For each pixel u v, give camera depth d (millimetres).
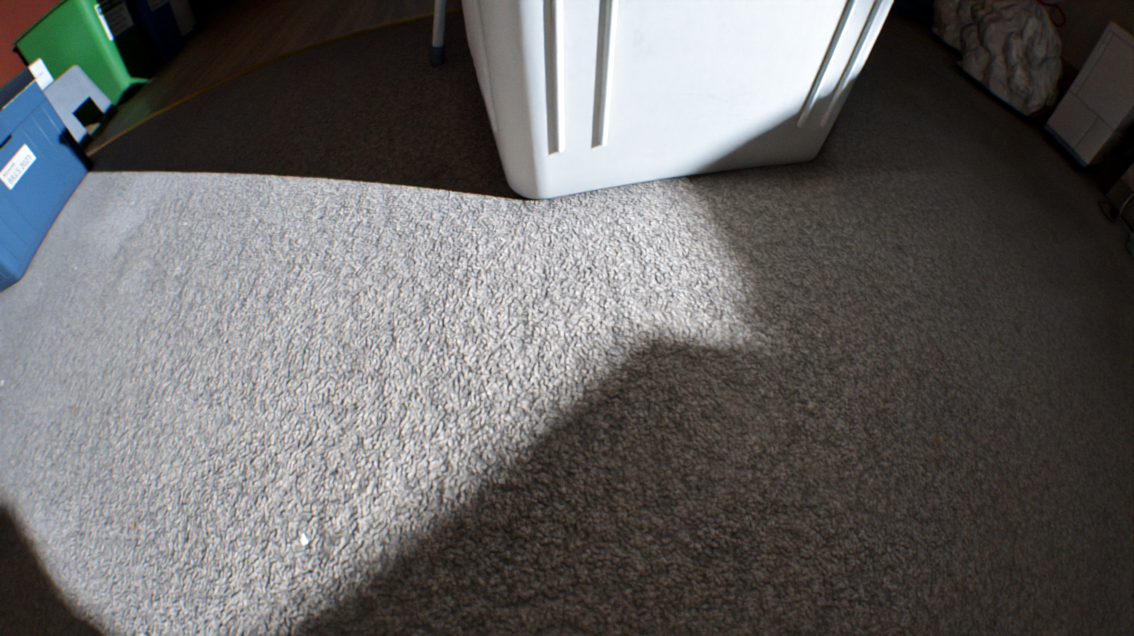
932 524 211
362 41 652
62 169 395
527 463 245
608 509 231
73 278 311
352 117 472
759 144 388
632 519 227
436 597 195
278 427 244
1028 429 245
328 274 323
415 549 210
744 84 316
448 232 352
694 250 348
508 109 293
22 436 178
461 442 251
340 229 353
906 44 933
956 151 525
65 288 300
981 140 582
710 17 253
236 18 1051
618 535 222
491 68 274
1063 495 202
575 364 285
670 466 246
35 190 328
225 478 216
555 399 270
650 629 189
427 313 304
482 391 271
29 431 185
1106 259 419
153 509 189
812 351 295
